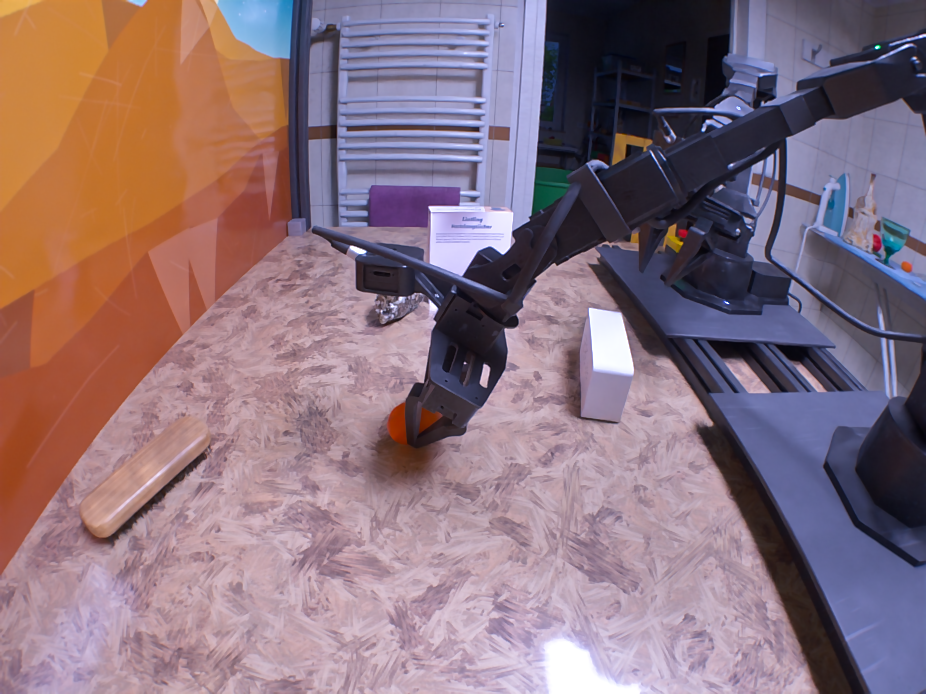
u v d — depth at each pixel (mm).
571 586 301
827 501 295
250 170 772
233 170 701
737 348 630
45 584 214
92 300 377
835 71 162
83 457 352
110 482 294
